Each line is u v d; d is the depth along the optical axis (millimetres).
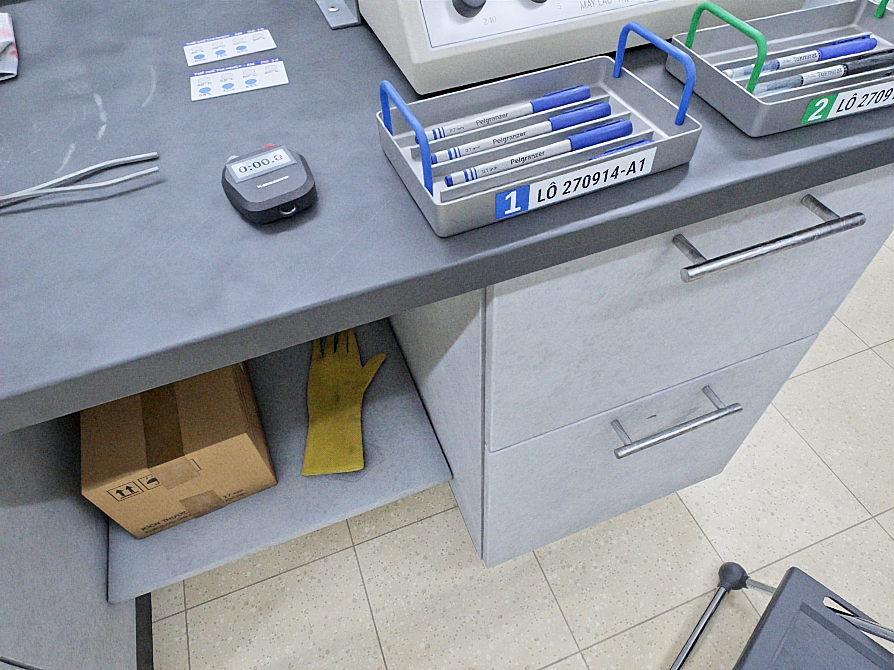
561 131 424
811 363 1263
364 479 935
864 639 791
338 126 466
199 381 868
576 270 444
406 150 432
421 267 355
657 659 909
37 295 353
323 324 352
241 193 382
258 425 953
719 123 445
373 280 349
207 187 419
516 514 785
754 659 781
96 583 820
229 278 356
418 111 436
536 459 676
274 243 376
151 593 1007
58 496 793
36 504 737
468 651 928
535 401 573
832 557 998
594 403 624
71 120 491
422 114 440
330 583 1005
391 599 984
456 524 1064
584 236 380
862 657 777
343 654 933
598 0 485
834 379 1234
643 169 396
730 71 470
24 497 717
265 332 339
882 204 540
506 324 462
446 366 696
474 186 391
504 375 517
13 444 729
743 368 704
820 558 998
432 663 919
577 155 407
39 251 380
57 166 446
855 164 433
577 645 927
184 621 975
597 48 506
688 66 382
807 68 474
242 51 561
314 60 545
